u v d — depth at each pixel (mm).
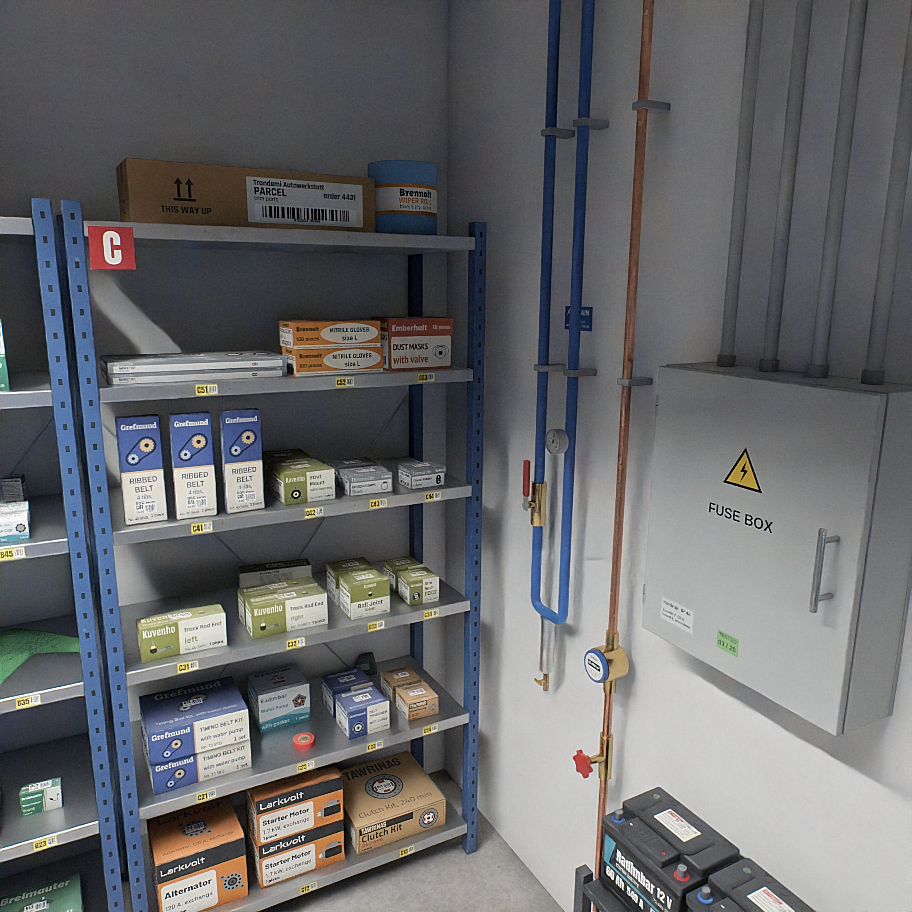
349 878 2396
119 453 1785
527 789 2400
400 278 2462
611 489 1892
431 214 2122
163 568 2283
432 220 2131
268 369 1908
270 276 2264
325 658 2604
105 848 1912
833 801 1413
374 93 2304
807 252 1350
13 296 1964
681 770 1767
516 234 2151
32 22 1871
